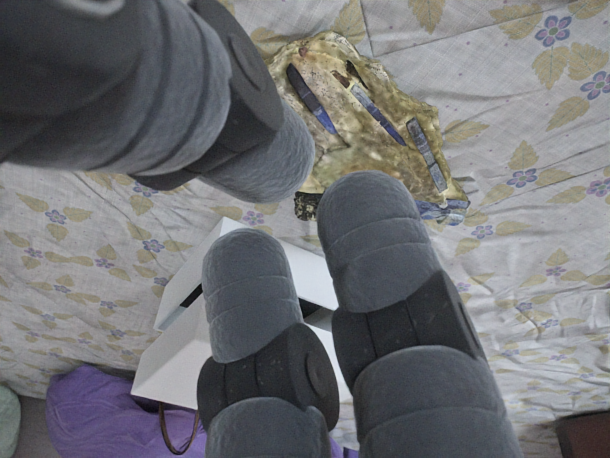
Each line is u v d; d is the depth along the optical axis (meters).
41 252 0.251
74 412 0.374
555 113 0.159
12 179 0.204
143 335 0.335
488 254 0.230
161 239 0.235
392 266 0.076
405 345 0.070
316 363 0.088
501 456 0.056
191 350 0.182
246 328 0.086
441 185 0.174
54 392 0.378
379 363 0.068
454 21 0.135
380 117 0.150
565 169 0.182
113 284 0.276
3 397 0.421
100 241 0.239
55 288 0.284
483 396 0.062
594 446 0.392
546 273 0.240
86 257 0.253
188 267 0.240
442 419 0.058
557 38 0.138
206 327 0.179
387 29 0.139
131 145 0.052
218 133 0.065
